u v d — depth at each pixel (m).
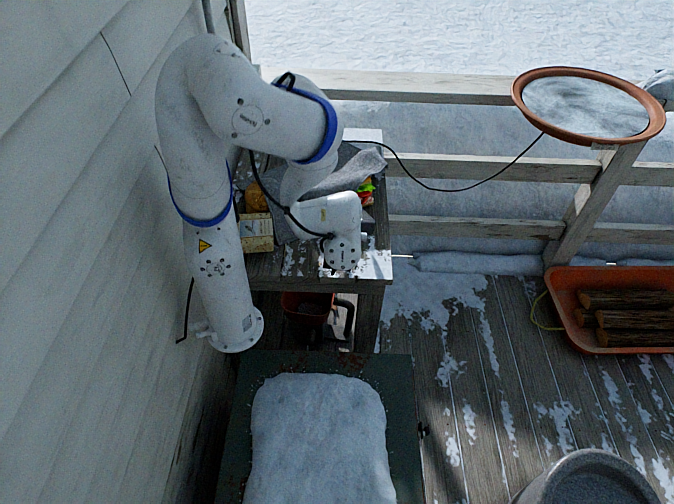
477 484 1.487
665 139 2.006
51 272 0.518
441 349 1.825
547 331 1.894
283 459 0.950
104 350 0.652
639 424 1.634
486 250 2.128
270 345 1.578
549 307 1.978
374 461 0.957
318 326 1.500
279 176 1.319
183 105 0.575
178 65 0.562
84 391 0.605
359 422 0.995
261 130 0.530
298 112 0.541
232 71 0.500
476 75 1.481
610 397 1.701
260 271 1.080
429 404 1.669
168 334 0.883
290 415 1.008
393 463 0.975
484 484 1.487
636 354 1.829
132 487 0.752
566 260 2.007
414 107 1.957
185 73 0.559
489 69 2.802
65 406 0.550
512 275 2.095
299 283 1.124
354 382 1.089
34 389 0.502
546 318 1.938
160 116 0.573
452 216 2.038
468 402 1.676
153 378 0.817
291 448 0.962
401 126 1.958
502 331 1.888
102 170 0.623
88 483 0.605
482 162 1.651
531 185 1.971
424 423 1.620
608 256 2.131
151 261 0.797
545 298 2.011
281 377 1.094
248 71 0.509
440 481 1.491
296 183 0.737
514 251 2.128
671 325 1.815
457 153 1.944
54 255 0.523
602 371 1.773
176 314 0.944
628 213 2.017
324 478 0.926
